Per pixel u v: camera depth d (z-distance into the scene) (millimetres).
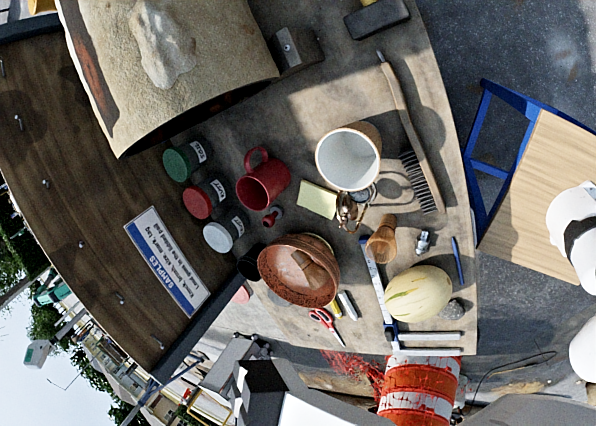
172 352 567
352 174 465
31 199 370
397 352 761
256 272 755
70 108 452
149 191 626
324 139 407
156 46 232
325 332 876
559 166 443
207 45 265
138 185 600
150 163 636
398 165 492
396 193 522
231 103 508
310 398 52
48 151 407
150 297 578
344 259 666
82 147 479
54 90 414
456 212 488
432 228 527
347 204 483
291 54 359
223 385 2474
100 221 503
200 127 632
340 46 419
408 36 369
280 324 965
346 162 488
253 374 58
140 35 225
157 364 540
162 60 237
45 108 398
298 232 680
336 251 663
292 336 981
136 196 592
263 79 328
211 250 770
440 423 1200
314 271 636
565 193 453
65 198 437
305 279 713
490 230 590
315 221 640
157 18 220
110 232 521
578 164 417
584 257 340
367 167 468
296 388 55
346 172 468
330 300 621
